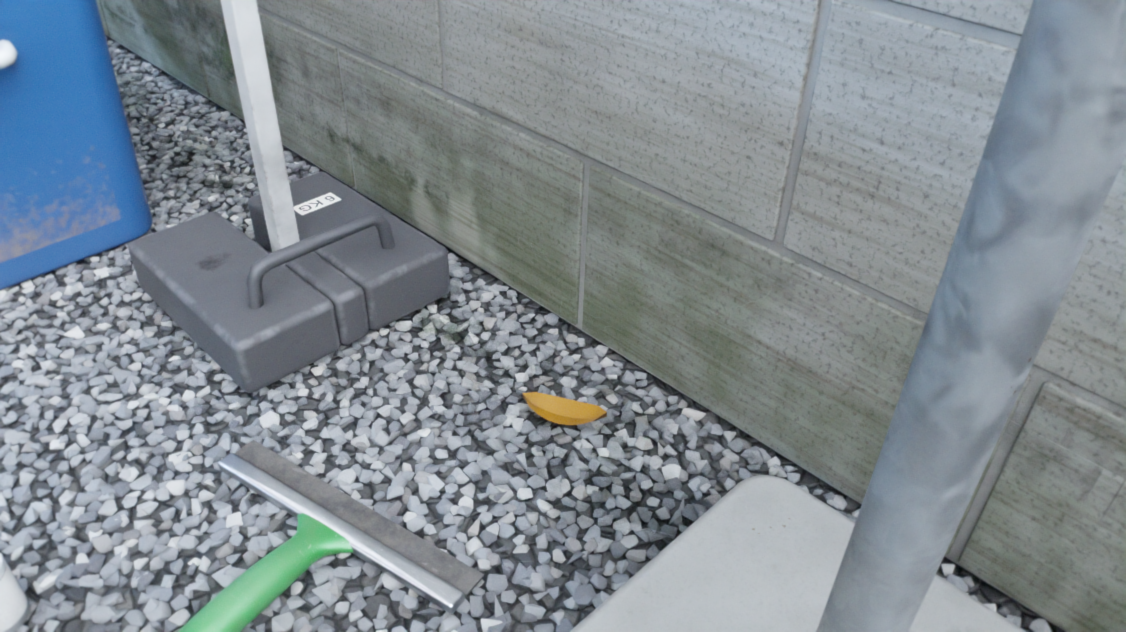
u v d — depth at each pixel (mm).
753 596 526
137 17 1403
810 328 655
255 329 762
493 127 835
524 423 770
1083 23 182
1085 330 503
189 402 781
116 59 1471
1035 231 210
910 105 524
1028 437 559
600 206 771
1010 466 578
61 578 624
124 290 921
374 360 843
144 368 815
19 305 894
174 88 1382
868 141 555
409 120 937
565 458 743
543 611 614
